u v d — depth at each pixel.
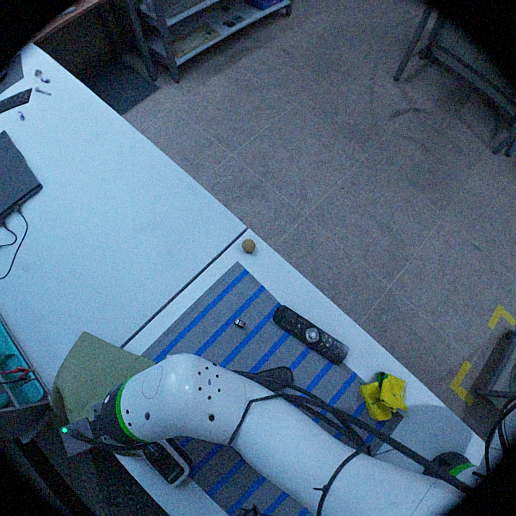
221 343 0.656
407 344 1.348
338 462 0.278
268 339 0.659
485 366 1.308
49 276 0.704
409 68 1.952
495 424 0.338
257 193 1.599
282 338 0.660
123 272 0.708
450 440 0.586
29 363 0.620
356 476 0.254
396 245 1.506
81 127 0.855
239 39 2.022
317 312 0.680
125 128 0.850
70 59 1.749
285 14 2.141
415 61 1.984
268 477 0.323
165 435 0.340
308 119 1.766
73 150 0.827
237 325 0.639
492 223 1.554
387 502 0.215
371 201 1.587
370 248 1.500
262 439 0.337
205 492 0.558
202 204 0.767
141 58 1.963
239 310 0.679
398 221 1.550
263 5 1.883
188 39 1.769
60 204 0.769
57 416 0.589
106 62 1.961
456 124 1.786
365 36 2.064
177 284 0.700
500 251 1.500
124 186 0.785
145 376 0.358
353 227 1.537
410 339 1.356
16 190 0.753
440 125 1.777
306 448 0.306
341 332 0.665
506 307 1.400
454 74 1.918
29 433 0.585
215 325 0.668
